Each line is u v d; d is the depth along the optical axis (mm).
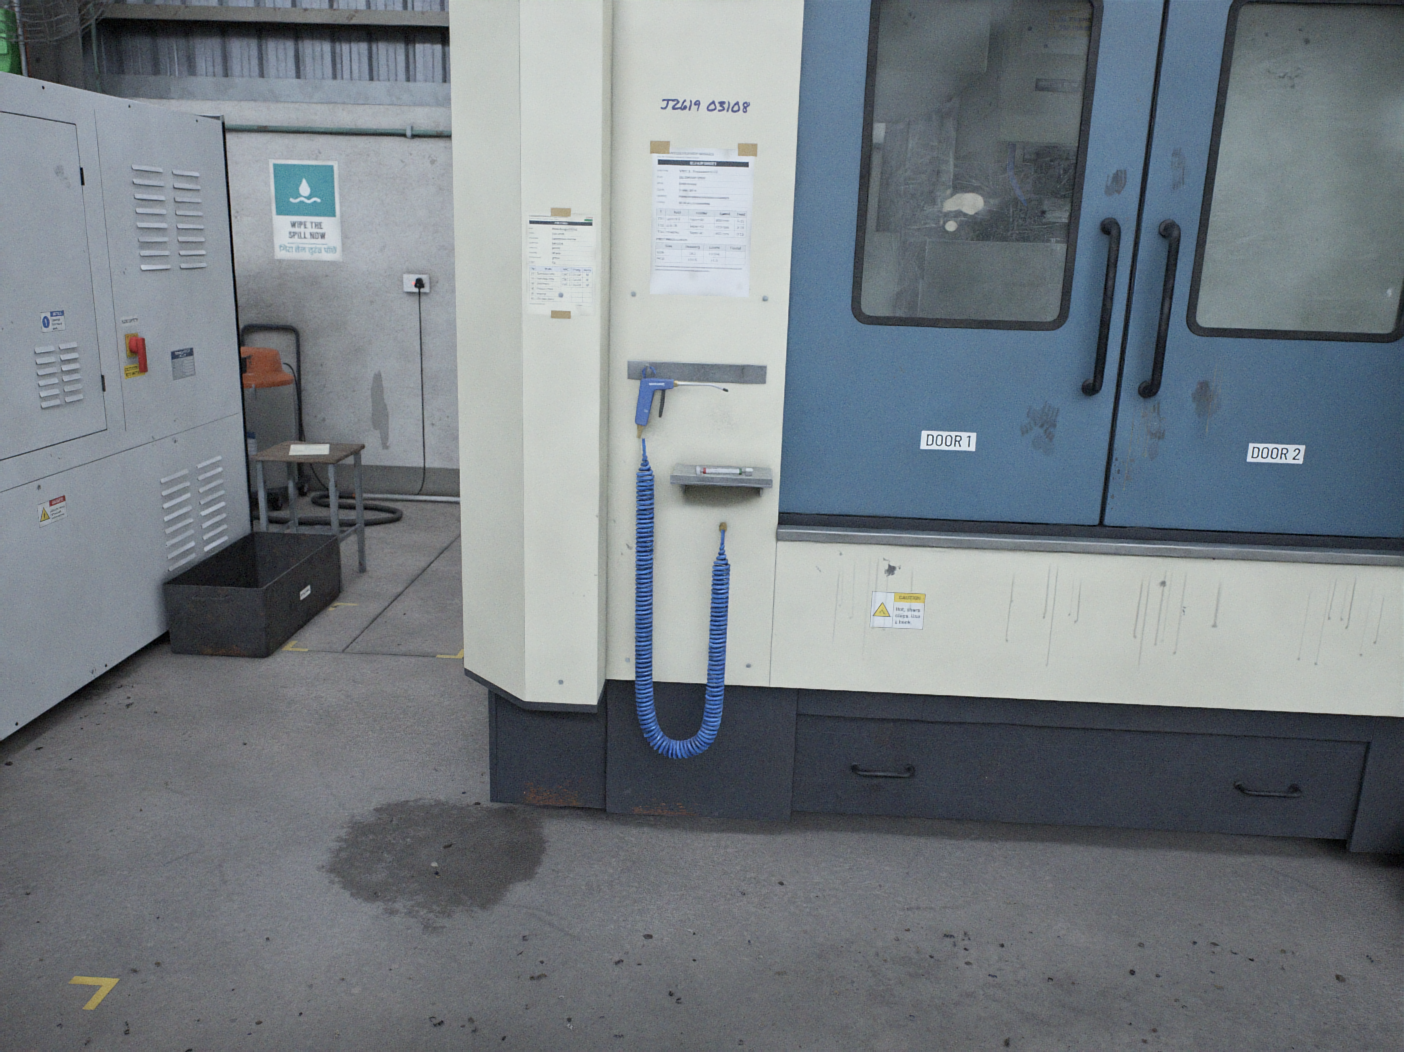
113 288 3397
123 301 3454
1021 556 2474
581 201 2186
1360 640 2484
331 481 4360
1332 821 2640
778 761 2659
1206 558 2455
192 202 3854
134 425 3546
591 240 2203
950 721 2624
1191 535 2506
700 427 2438
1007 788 2659
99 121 3289
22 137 2948
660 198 2321
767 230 2327
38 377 3056
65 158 3135
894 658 2548
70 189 3164
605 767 2707
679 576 2525
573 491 2333
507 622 2462
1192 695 2536
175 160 3727
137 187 3506
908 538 2462
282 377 5694
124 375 3476
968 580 2494
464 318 2410
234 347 4211
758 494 2469
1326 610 2471
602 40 2112
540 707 2459
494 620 2502
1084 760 2632
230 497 4231
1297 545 2500
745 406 2421
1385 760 2583
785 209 2315
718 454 2451
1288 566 2451
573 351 2260
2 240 2887
